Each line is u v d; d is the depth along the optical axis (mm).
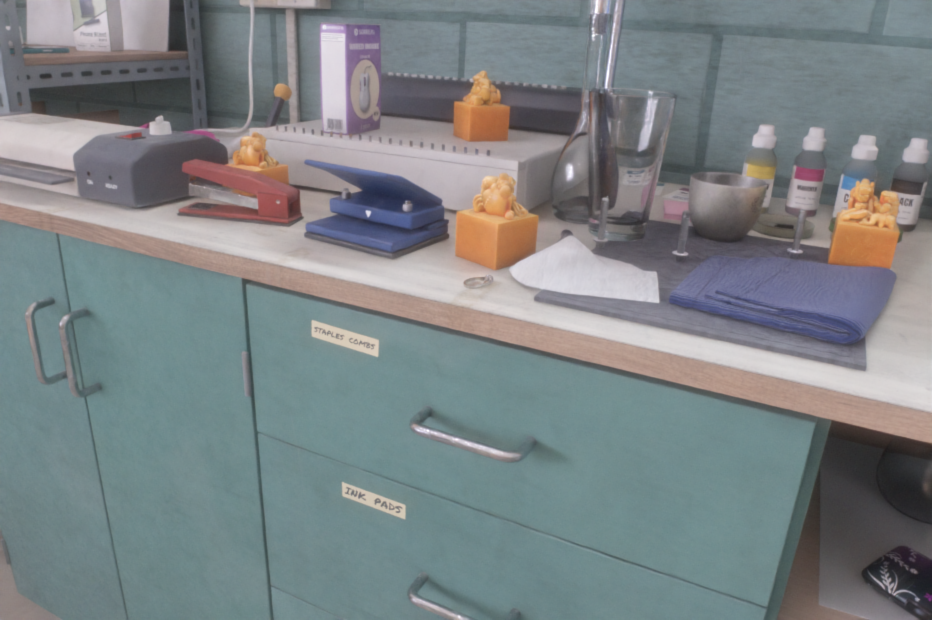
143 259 760
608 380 556
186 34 1402
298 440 738
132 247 736
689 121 1050
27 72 1104
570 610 646
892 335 556
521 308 576
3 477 1070
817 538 678
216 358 756
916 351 528
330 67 891
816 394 471
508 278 642
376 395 670
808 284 608
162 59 1329
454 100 1050
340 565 771
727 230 753
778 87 983
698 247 746
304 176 920
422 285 616
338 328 664
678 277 652
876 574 607
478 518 661
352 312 651
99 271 801
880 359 512
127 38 1412
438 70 1206
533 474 617
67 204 820
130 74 1272
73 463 960
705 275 640
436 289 608
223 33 1384
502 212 659
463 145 884
